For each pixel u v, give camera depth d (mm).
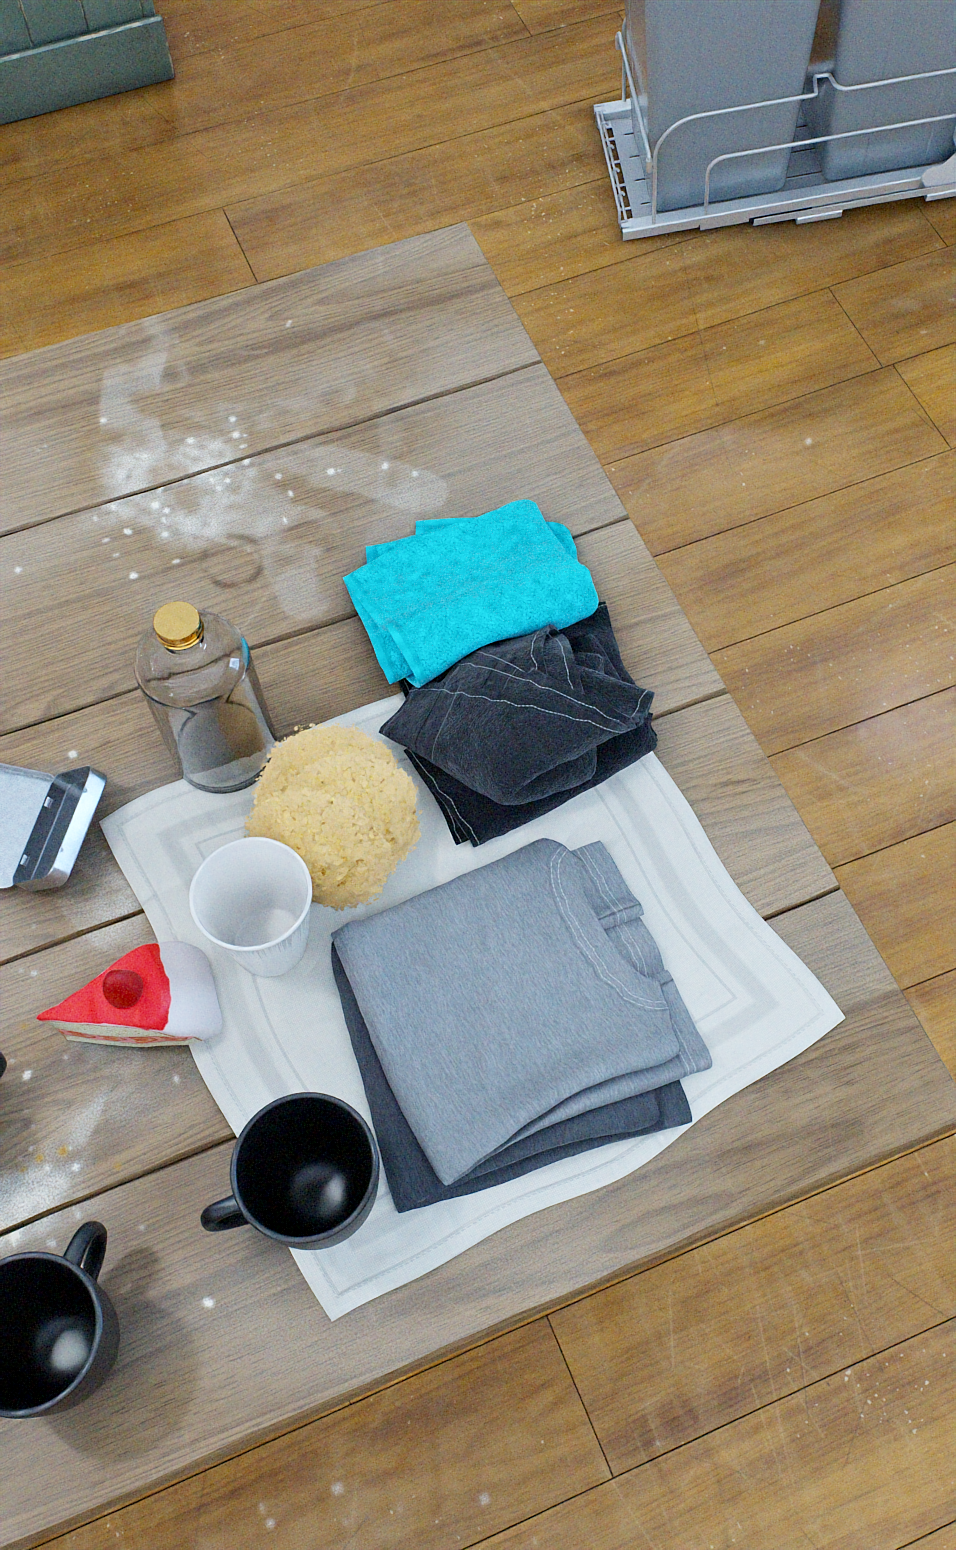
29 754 1125
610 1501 1618
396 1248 965
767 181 2423
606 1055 993
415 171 2507
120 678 1155
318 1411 938
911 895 1933
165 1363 936
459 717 1065
